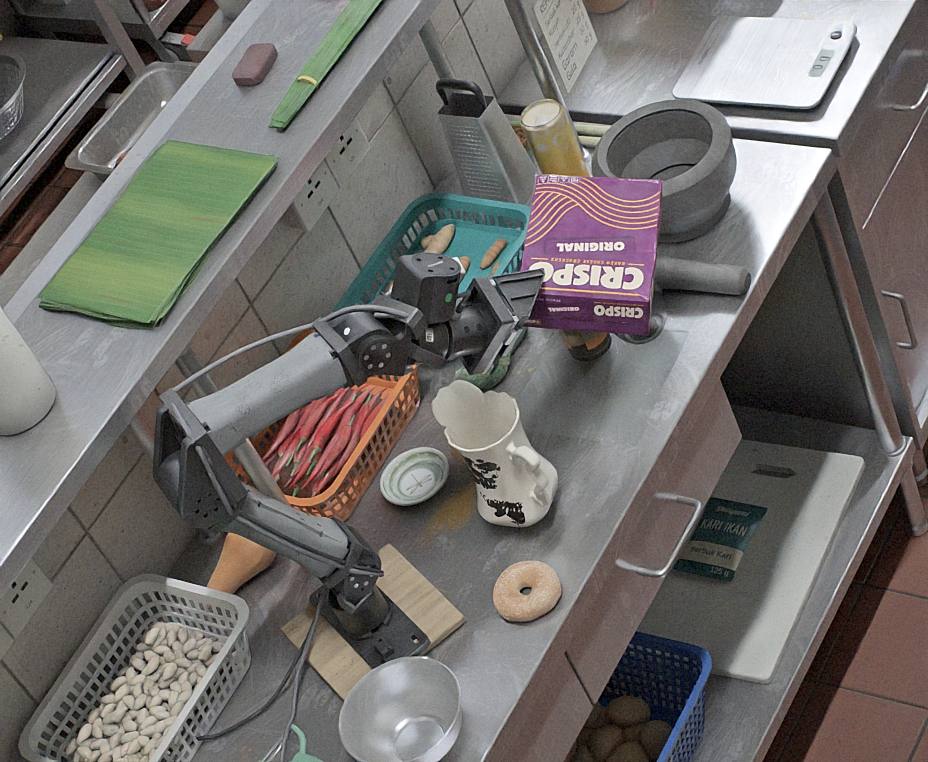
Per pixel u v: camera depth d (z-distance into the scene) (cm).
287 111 261.1
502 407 260.6
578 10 323.8
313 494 279.4
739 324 281.0
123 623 279.0
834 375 341.2
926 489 359.0
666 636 326.8
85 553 270.9
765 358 347.0
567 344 282.9
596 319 255.1
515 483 259.7
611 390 278.7
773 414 352.2
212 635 271.8
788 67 308.2
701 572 331.5
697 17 326.7
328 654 262.7
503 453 255.8
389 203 312.3
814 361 341.0
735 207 294.5
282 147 258.6
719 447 284.6
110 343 244.2
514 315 246.9
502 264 295.3
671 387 275.4
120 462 273.7
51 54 517.8
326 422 283.4
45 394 238.6
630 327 255.4
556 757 261.9
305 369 235.5
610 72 324.7
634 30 329.9
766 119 304.8
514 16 293.0
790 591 324.4
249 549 273.9
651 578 274.7
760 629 321.6
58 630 269.0
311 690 261.5
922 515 349.6
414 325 237.2
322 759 253.6
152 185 260.0
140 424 268.9
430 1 271.8
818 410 351.0
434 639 258.6
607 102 320.0
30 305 254.6
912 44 316.8
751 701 315.2
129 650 276.8
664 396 274.7
